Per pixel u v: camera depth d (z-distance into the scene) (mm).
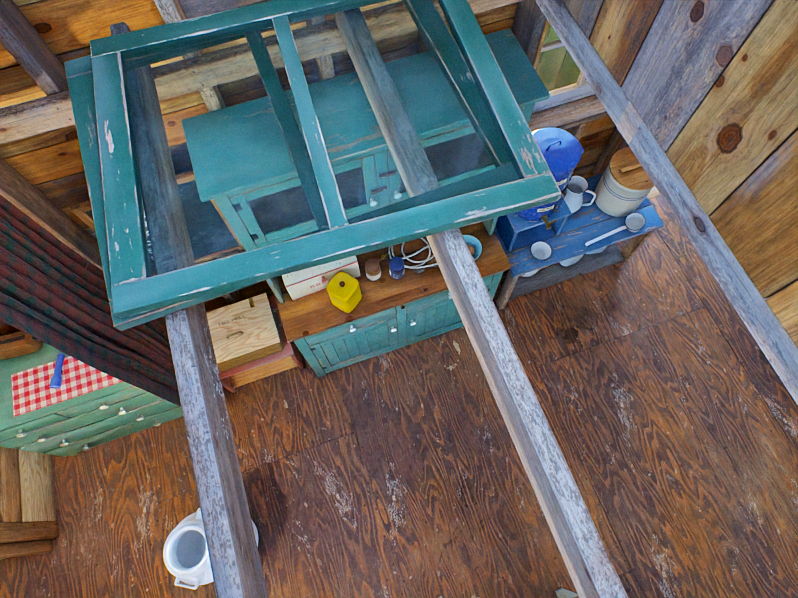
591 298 3501
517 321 3451
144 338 2450
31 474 2960
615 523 2972
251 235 1956
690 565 2883
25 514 2814
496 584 2869
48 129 1579
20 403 2444
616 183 2818
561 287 3537
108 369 2091
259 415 3253
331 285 2460
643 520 2974
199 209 2198
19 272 1688
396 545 2954
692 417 3187
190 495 3083
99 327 2092
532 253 2957
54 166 1952
